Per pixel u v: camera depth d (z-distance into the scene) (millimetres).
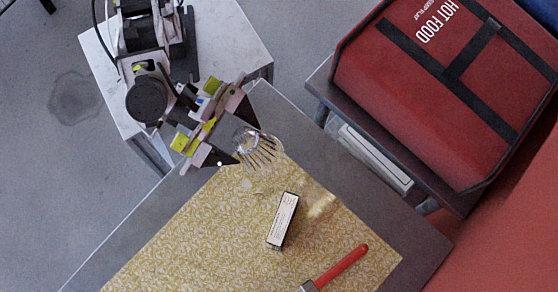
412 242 1016
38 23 2099
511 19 1056
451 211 1140
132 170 1926
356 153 1685
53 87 2012
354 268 996
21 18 2105
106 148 1947
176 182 1032
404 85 995
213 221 1012
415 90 993
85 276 967
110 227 1859
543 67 1024
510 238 756
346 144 1693
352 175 1052
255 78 1168
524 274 604
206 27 1148
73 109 1987
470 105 988
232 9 1164
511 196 918
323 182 1045
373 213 1031
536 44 1042
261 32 2118
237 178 1039
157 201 1019
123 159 1937
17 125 1957
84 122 1973
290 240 1004
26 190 1881
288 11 2153
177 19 974
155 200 1019
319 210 1020
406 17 1041
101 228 1856
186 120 775
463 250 964
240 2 2157
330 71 1145
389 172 1624
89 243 1837
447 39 1031
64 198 1881
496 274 704
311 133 1074
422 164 1148
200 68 1117
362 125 1169
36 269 1794
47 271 1795
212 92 804
